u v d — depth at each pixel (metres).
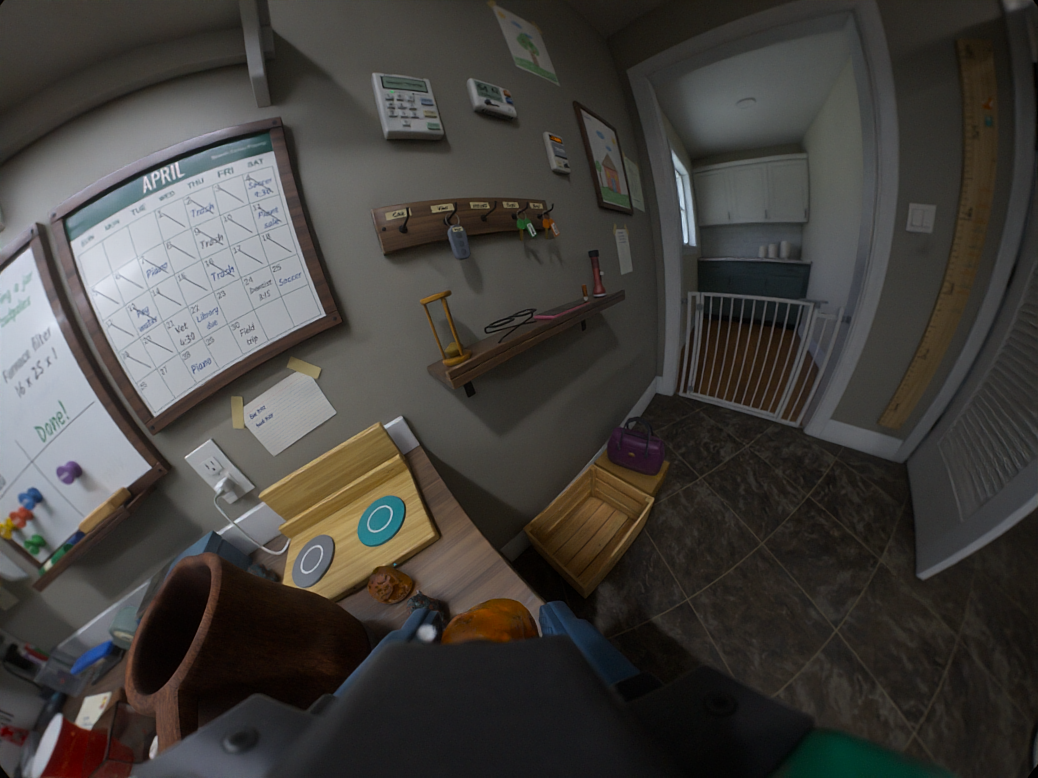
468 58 0.224
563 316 0.441
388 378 0.369
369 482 0.301
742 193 1.481
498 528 0.682
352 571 0.181
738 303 2.073
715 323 2.367
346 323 0.299
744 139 1.060
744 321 2.148
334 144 0.185
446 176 0.324
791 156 0.822
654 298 1.160
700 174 1.707
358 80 0.148
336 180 0.214
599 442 1.027
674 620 0.419
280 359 0.238
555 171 0.484
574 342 0.705
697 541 0.614
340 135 0.184
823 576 0.255
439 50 0.185
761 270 1.662
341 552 0.205
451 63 0.214
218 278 0.142
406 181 0.285
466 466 0.534
